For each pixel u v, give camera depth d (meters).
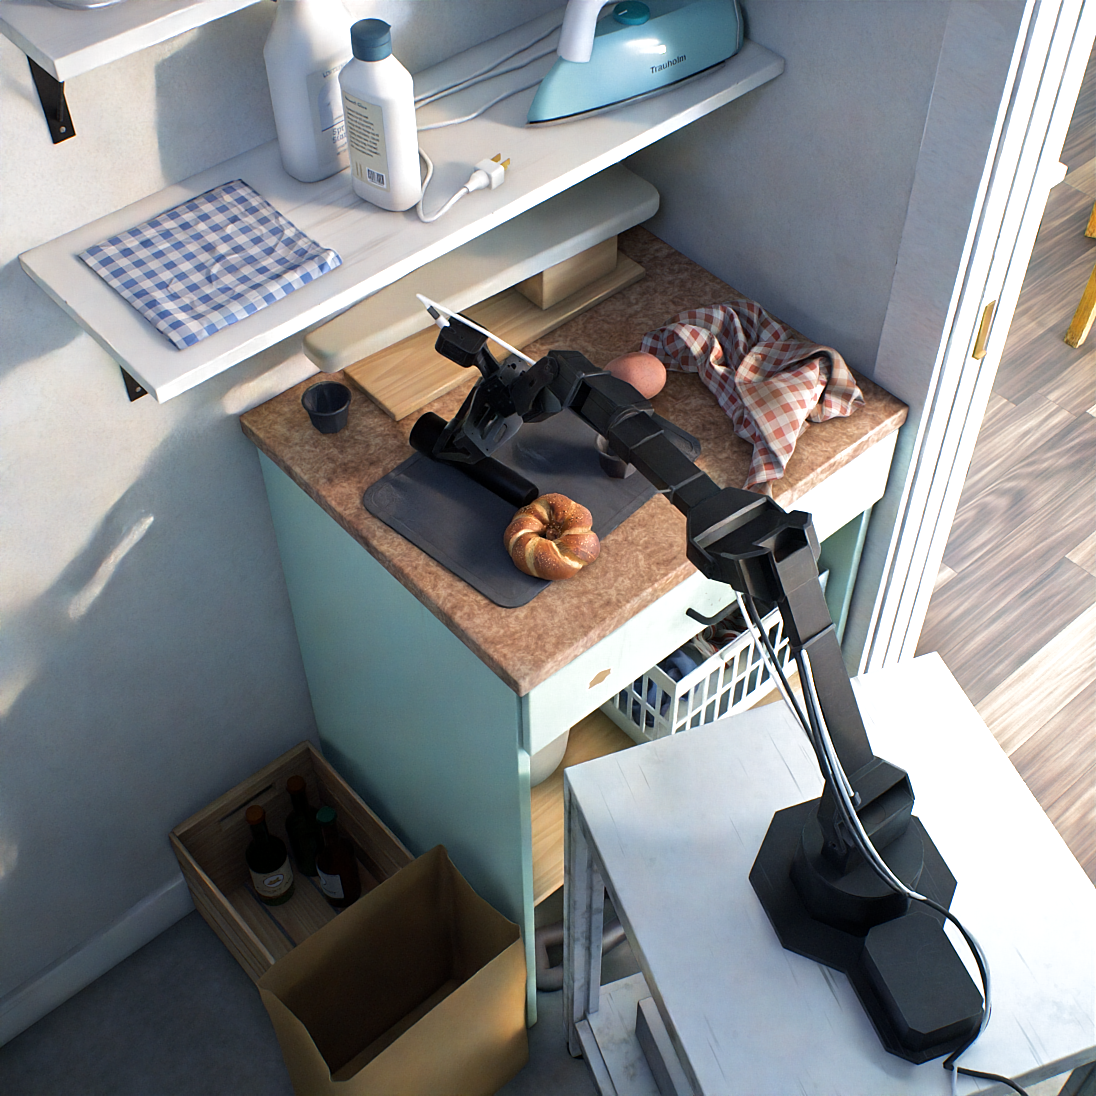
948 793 1.676
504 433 1.667
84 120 1.461
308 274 1.460
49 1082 2.214
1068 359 3.231
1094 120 3.820
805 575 1.410
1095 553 2.871
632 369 1.805
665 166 2.001
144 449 1.765
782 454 1.738
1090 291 3.177
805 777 1.690
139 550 1.857
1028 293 3.376
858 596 2.131
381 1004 2.193
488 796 1.858
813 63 1.701
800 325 1.951
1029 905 1.586
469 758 1.841
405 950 2.145
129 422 1.725
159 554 1.886
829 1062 1.477
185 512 1.874
